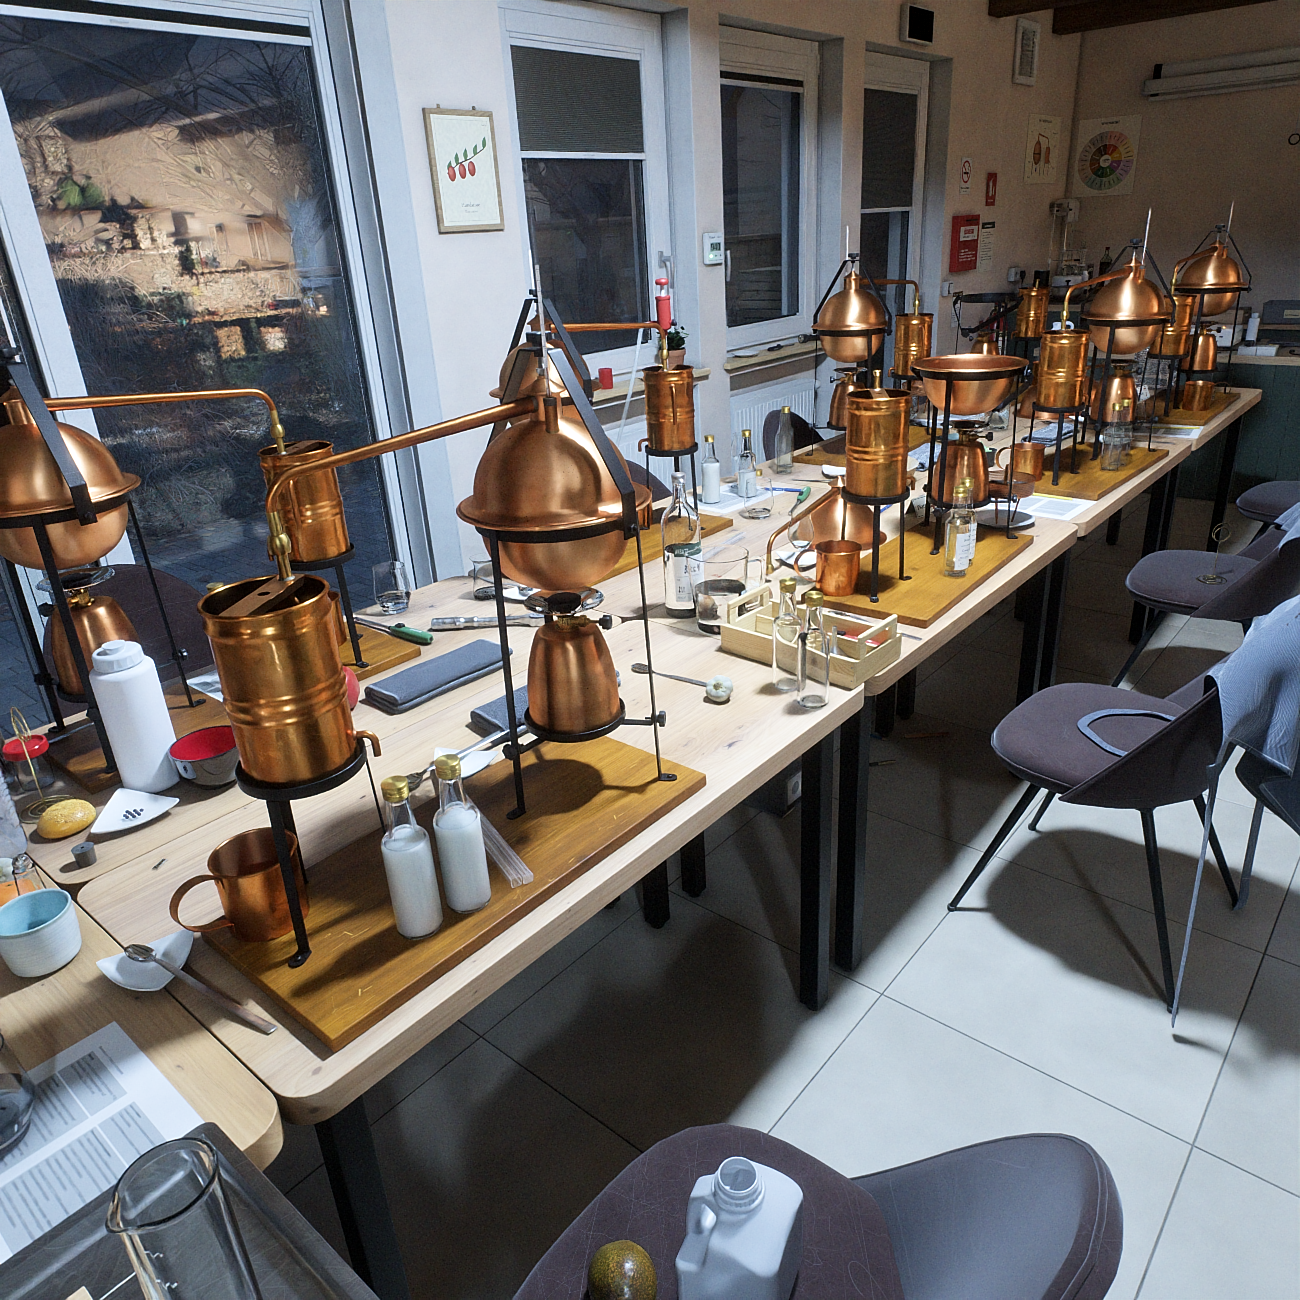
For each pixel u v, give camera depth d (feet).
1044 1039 6.269
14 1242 2.718
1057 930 7.199
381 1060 3.322
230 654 3.241
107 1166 2.930
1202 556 9.922
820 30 14.558
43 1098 3.181
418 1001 3.495
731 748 5.051
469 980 3.581
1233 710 5.425
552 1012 6.717
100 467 4.796
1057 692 7.362
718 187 13.558
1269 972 6.700
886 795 8.990
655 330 13.814
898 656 5.949
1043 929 7.217
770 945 7.218
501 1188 5.499
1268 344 16.768
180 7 8.631
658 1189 3.741
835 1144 5.643
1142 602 9.420
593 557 4.039
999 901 7.534
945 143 18.380
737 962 7.072
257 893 3.655
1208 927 7.144
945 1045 6.267
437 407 10.787
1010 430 11.801
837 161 15.795
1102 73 22.017
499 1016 6.709
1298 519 8.746
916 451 10.587
